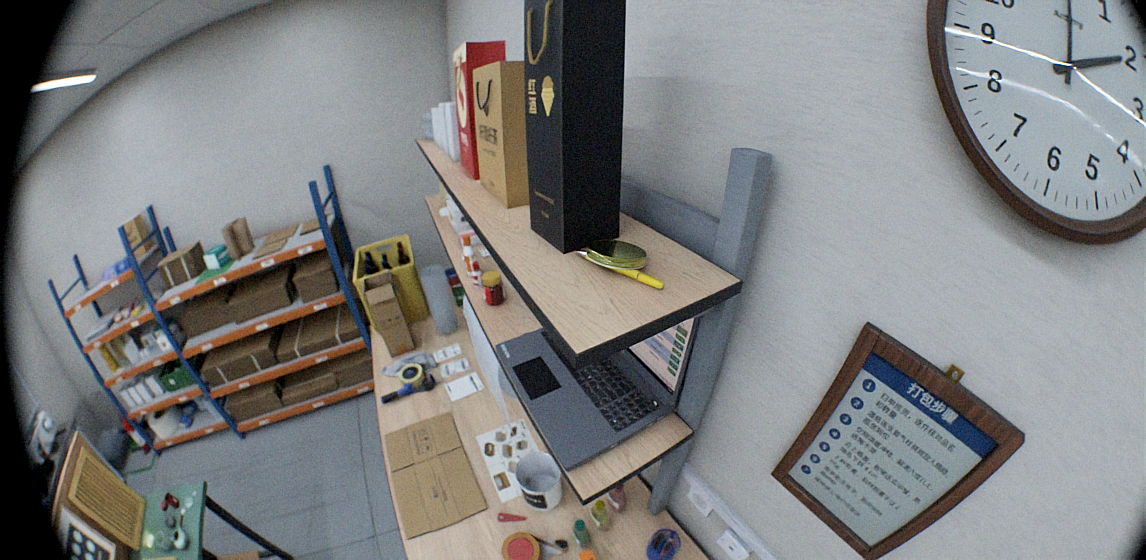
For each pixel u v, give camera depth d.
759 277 0.479
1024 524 0.132
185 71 0.821
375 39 1.590
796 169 0.379
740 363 0.556
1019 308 0.174
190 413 1.426
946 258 0.244
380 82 1.756
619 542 0.828
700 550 0.795
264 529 1.106
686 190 0.559
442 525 0.818
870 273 0.329
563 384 0.688
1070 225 0.100
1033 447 0.148
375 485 1.598
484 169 0.718
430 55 1.853
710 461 0.697
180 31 0.611
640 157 0.633
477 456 1.051
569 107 0.384
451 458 1.024
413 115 1.995
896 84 0.237
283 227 1.753
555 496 0.879
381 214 2.175
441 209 1.530
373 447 1.819
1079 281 0.107
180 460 1.146
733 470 0.634
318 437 1.783
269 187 1.584
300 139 1.598
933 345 0.271
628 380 0.701
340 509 1.406
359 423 1.962
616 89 0.409
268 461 1.502
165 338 1.089
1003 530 0.159
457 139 0.977
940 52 0.164
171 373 1.157
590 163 0.442
